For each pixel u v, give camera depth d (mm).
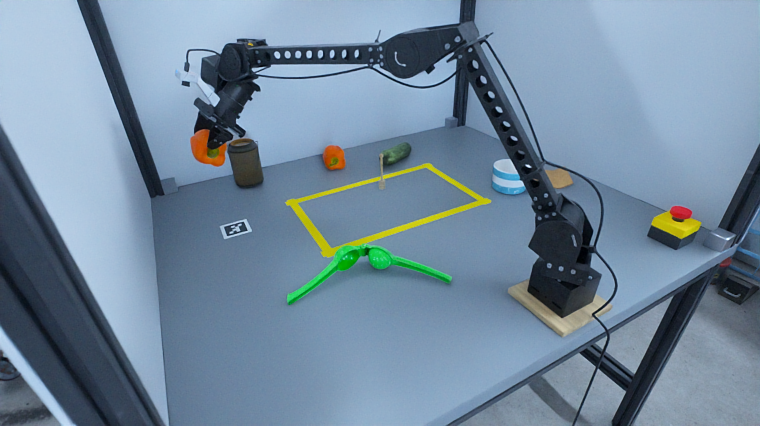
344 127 1423
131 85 1062
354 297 786
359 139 1475
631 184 1081
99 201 567
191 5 1045
